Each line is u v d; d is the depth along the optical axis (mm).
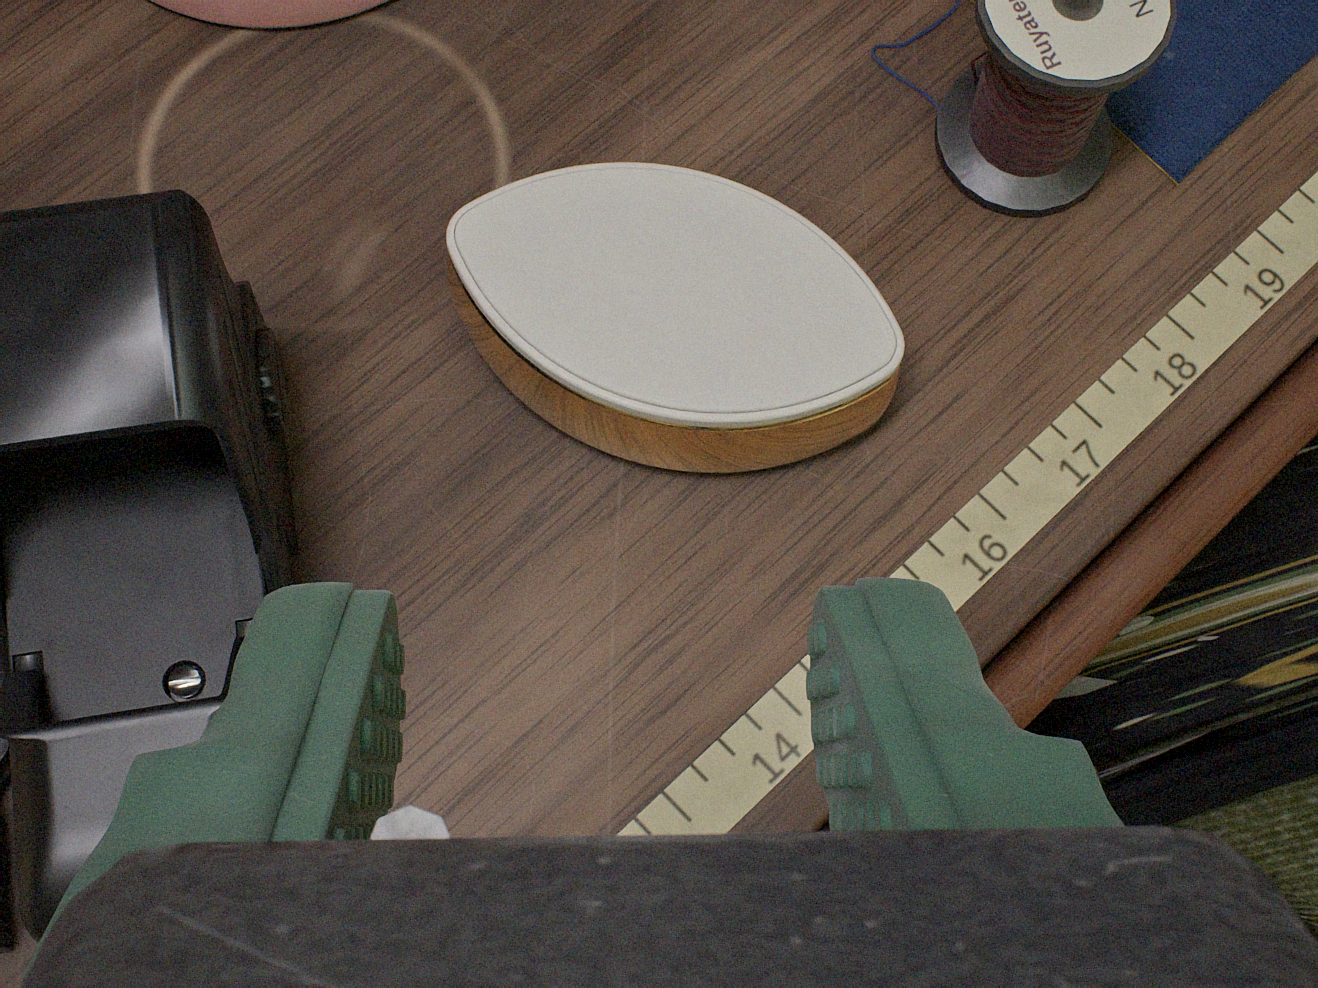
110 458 295
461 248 309
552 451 328
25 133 343
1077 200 348
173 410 258
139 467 294
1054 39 305
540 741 310
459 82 352
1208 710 578
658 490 326
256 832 115
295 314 334
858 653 146
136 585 288
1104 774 592
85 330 261
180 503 293
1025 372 337
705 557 322
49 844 262
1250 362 340
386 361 332
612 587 320
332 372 331
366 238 340
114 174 342
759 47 358
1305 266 347
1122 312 342
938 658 144
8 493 292
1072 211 349
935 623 151
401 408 329
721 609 319
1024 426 334
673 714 313
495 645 315
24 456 291
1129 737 581
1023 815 118
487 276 307
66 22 352
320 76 351
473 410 329
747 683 315
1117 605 324
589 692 313
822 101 354
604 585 320
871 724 134
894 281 342
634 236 311
